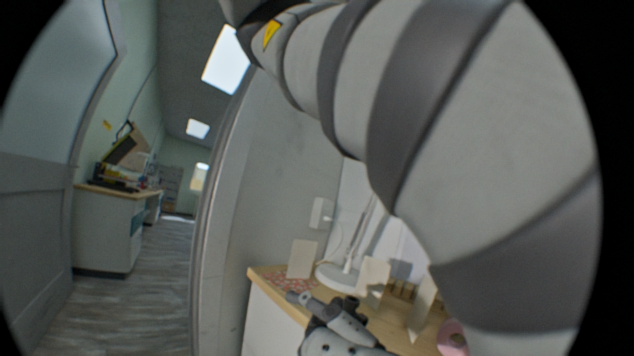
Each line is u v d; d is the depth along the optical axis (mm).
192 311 362
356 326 102
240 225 402
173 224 3473
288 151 478
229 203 362
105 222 834
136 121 1585
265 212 451
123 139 937
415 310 216
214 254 348
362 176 612
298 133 496
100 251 799
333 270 459
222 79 1792
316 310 142
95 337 359
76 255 627
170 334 707
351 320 111
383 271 298
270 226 470
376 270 314
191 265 360
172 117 3046
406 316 258
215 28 955
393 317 256
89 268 712
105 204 825
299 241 402
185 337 742
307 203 570
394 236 481
